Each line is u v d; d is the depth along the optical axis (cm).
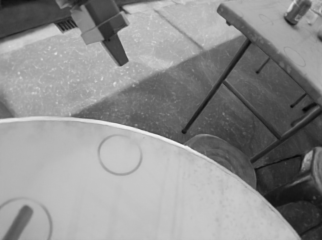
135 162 30.4
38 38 134.4
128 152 30.9
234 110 152.5
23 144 26.8
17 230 19.0
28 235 21.7
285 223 32.1
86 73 130.8
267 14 76.7
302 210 125.4
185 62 163.8
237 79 172.8
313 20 88.0
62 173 26.6
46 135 28.4
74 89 122.3
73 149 28.7
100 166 28.6
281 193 91.0
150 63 151.8
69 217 24.2
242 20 66.5
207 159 34.2
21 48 126.1
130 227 25.7
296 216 121.7
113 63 141.6
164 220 27.4
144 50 157.3
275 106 170.6
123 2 184.9
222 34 204.6
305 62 65.1
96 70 134.4
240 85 169.8
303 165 87.7
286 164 141.3
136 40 160.9
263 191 124.3
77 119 31.1
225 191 32.2
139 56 152.4
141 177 29.6
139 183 29.0
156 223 26.9
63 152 28.0
